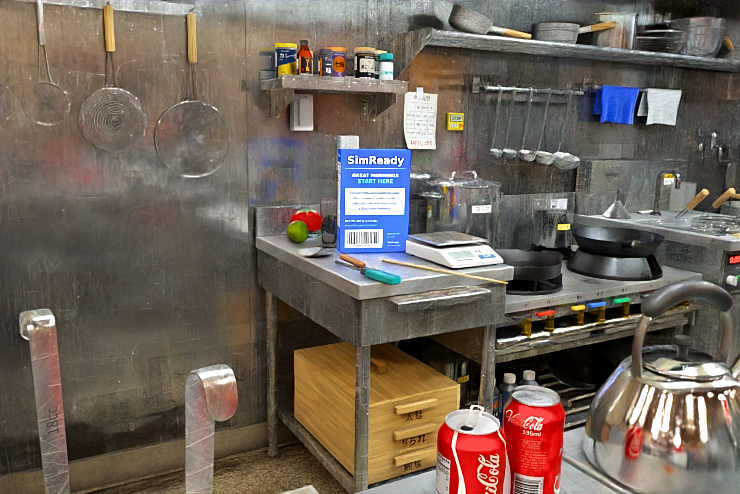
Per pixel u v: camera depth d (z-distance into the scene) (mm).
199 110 2056
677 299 720
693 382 709
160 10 1982
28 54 1837
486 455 605
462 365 2410
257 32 2142
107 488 2134
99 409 2105
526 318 1998
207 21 2059
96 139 1961
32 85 1834
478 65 2597
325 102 2303
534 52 2673
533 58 2727
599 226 2847
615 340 2819
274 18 2162
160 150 2058
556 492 667
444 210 2342
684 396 700
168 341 2177
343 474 1926
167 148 2067
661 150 3223
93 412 2098
